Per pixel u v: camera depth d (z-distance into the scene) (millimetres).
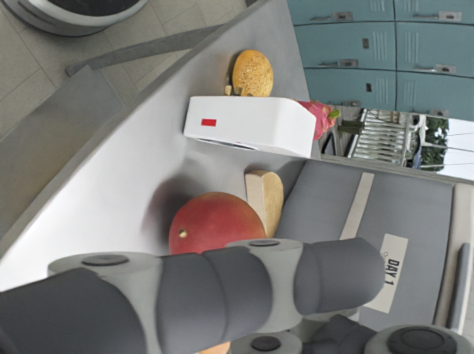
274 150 267
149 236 281
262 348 68
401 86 1539
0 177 628
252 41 366
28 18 656
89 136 848
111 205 237
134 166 251
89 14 708
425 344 50
